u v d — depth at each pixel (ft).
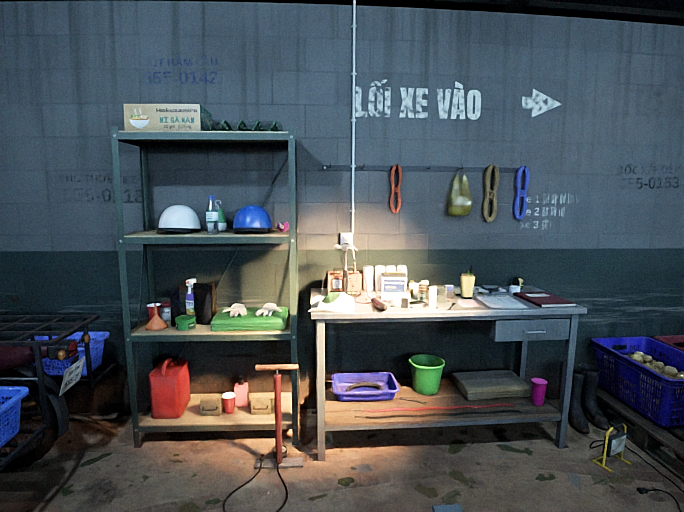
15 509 6.194
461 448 7.977
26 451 6.979
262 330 7.884
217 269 8.882
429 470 7.331
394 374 9.503
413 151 8.818
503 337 7.496
